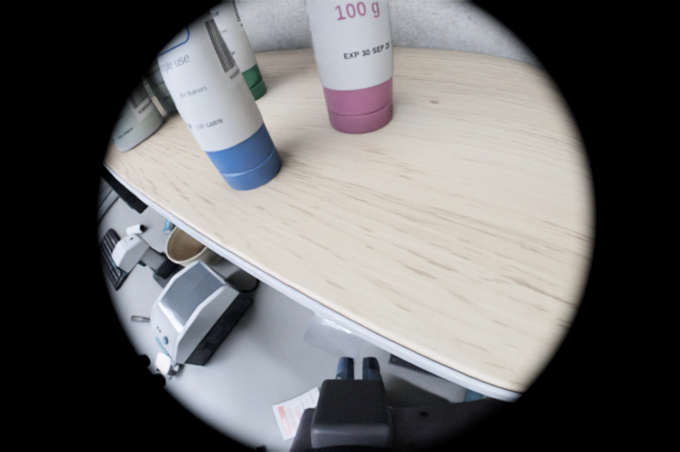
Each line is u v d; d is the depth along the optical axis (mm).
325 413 78
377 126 113
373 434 69
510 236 68
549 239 65
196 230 92
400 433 86
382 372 407
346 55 84
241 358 453
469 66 157
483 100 122
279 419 371
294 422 364
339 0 68
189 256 602
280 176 103
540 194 76
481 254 67
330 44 82
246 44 139
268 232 84
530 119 106
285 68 209
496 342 51
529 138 97
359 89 96
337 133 119
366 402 85
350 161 103
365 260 71
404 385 387
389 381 395
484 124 107
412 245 72
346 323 61
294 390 405
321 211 87
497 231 70
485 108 117
